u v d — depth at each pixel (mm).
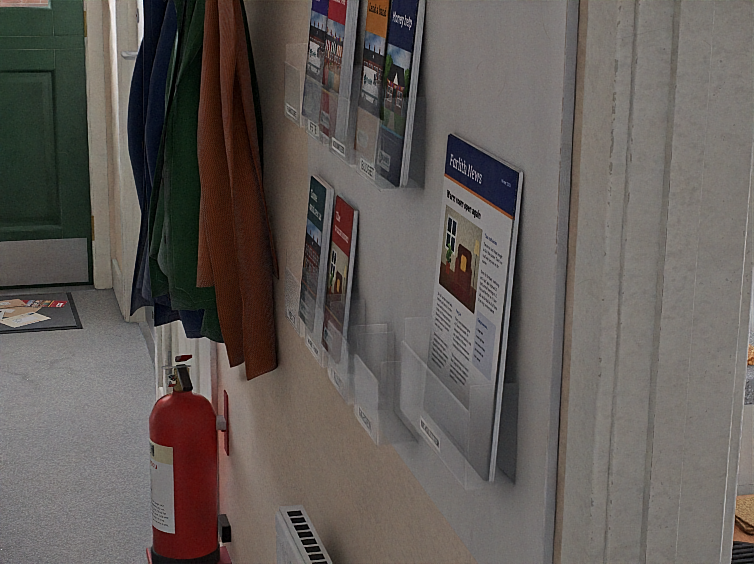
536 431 1359
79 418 4604
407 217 1741
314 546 2190
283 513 2303
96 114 5852
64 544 3741
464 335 1490
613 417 1211
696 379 1217
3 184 5856
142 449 4364
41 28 5733
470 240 1476
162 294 2862
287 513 2303
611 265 1178
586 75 1191
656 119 1150
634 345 1195
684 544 1255
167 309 3168
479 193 1452
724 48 1149
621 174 1161
